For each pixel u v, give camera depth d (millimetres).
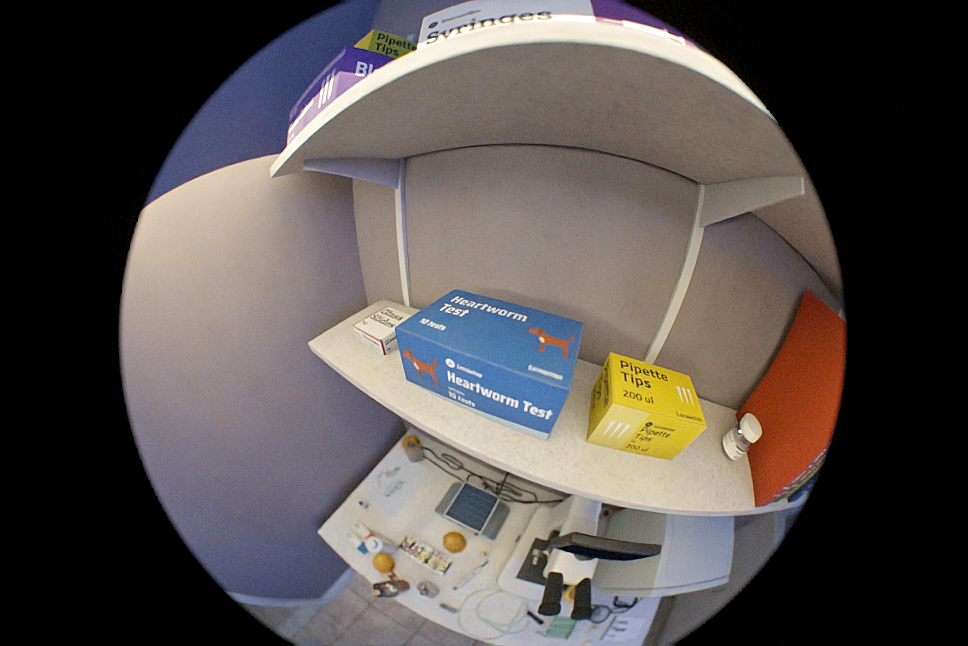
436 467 717
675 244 195
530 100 94
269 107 100
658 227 198
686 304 220
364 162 241
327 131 107
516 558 410
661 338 253
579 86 62
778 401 101
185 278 112
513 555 420
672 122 57
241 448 244
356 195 385
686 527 220
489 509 532
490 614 272
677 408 161
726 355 206
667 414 157
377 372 292
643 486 157
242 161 129
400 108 103
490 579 382
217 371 202
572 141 170
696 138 57
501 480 687
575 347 218
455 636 372
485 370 201
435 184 305
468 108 116
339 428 544
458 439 217
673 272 214
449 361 218
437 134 182
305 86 125
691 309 219
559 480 178
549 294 320
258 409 298
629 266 243
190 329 138
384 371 294
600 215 230
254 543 183
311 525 421
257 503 250
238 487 210
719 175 83
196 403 149
